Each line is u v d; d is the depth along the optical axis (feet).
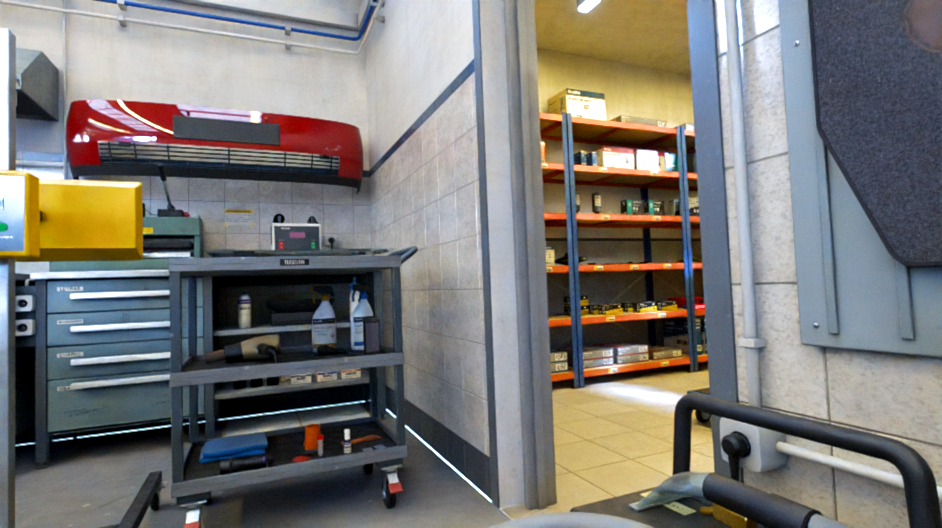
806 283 2.372
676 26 12.664
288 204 10.812
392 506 5.621
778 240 2.571
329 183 10.110
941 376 1.969
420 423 8.264
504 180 5.849
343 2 11.530
